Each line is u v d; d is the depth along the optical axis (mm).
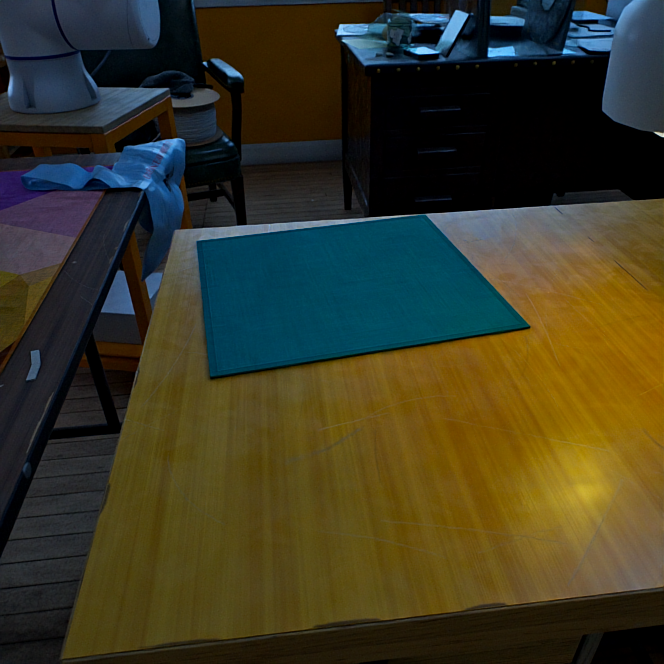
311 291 630
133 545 374
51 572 1214
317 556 365
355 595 343
